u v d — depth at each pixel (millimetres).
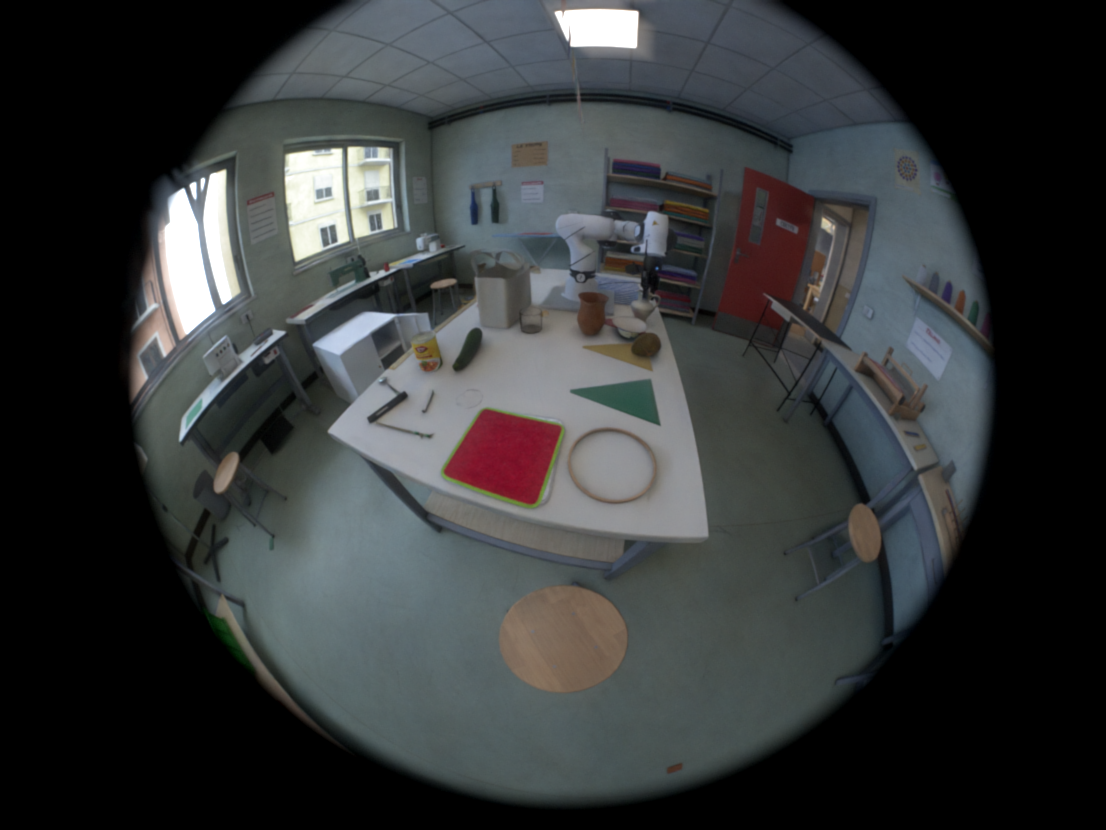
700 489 399
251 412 869
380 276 1851
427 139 2174
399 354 1785
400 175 2163
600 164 2319
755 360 2244
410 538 866
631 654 516
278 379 1164
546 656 320
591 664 301
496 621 632
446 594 692
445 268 3575
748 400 1715
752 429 1460
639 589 754
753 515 954
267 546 470
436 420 524
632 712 278
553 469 440
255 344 850
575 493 405
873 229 633
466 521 835
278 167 560
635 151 2120
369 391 587
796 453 1237
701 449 1352
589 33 601
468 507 886
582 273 1023
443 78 1091
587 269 1018
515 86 1570
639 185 2387
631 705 309
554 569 841
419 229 2845
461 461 439
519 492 397
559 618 406
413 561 780
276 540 539
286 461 980
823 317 2520
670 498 390
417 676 338
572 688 246
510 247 3215
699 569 787
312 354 1514
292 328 1380
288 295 1255
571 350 780
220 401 496
